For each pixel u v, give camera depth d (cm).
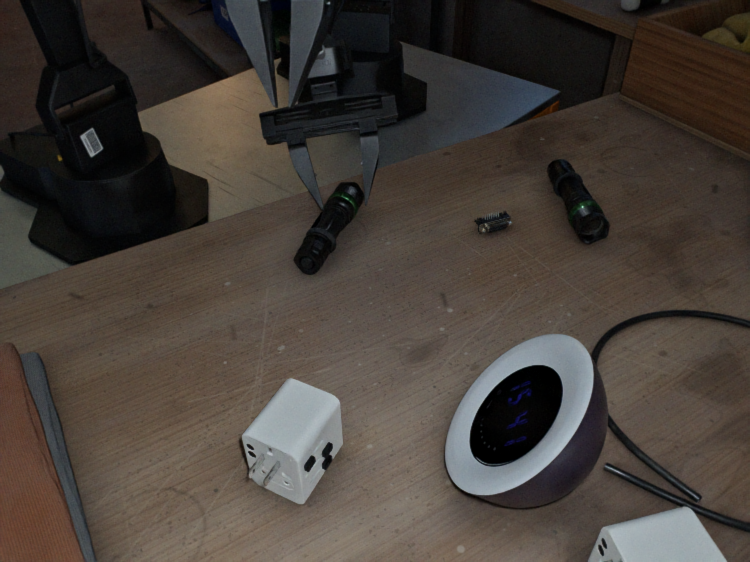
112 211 72.0
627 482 46.7
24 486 42.2
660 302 61.6
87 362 55.8
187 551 42.8
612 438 49.6
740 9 98.1
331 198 69.9
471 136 94.2
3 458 43.9
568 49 194.2
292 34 38.7
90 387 53.7
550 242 68.9
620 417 51.2
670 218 72.3
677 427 50.4
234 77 110.8
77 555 38.7
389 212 73.4
